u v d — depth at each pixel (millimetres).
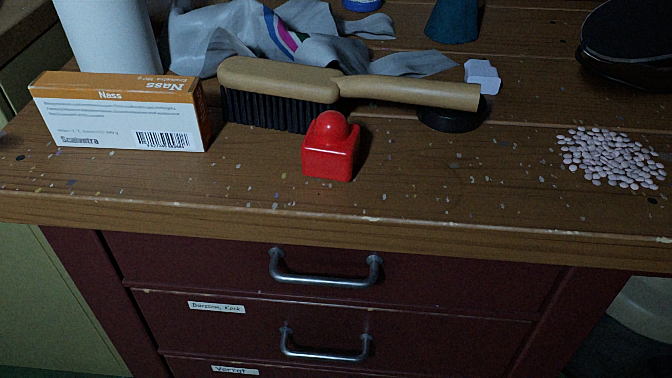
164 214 423
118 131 452
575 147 469
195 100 428
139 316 659
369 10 705
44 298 862
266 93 462
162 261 564
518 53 620
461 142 481
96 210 428
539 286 532
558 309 552
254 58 484
